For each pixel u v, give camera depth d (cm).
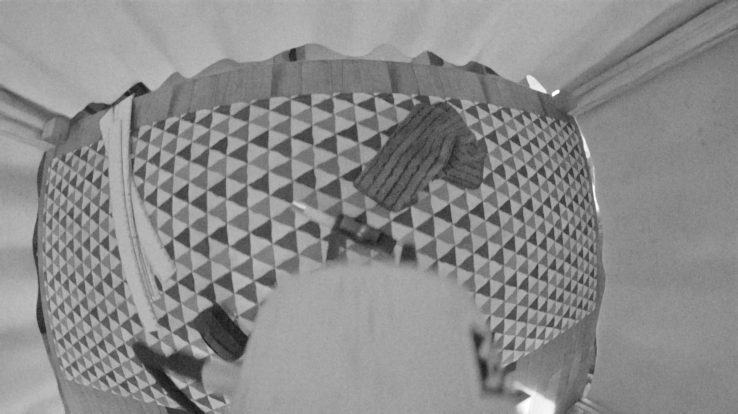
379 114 28.6
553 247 31.3
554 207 32.2
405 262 8.9
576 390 30.3
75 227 19.3
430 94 30.4
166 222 22.9
